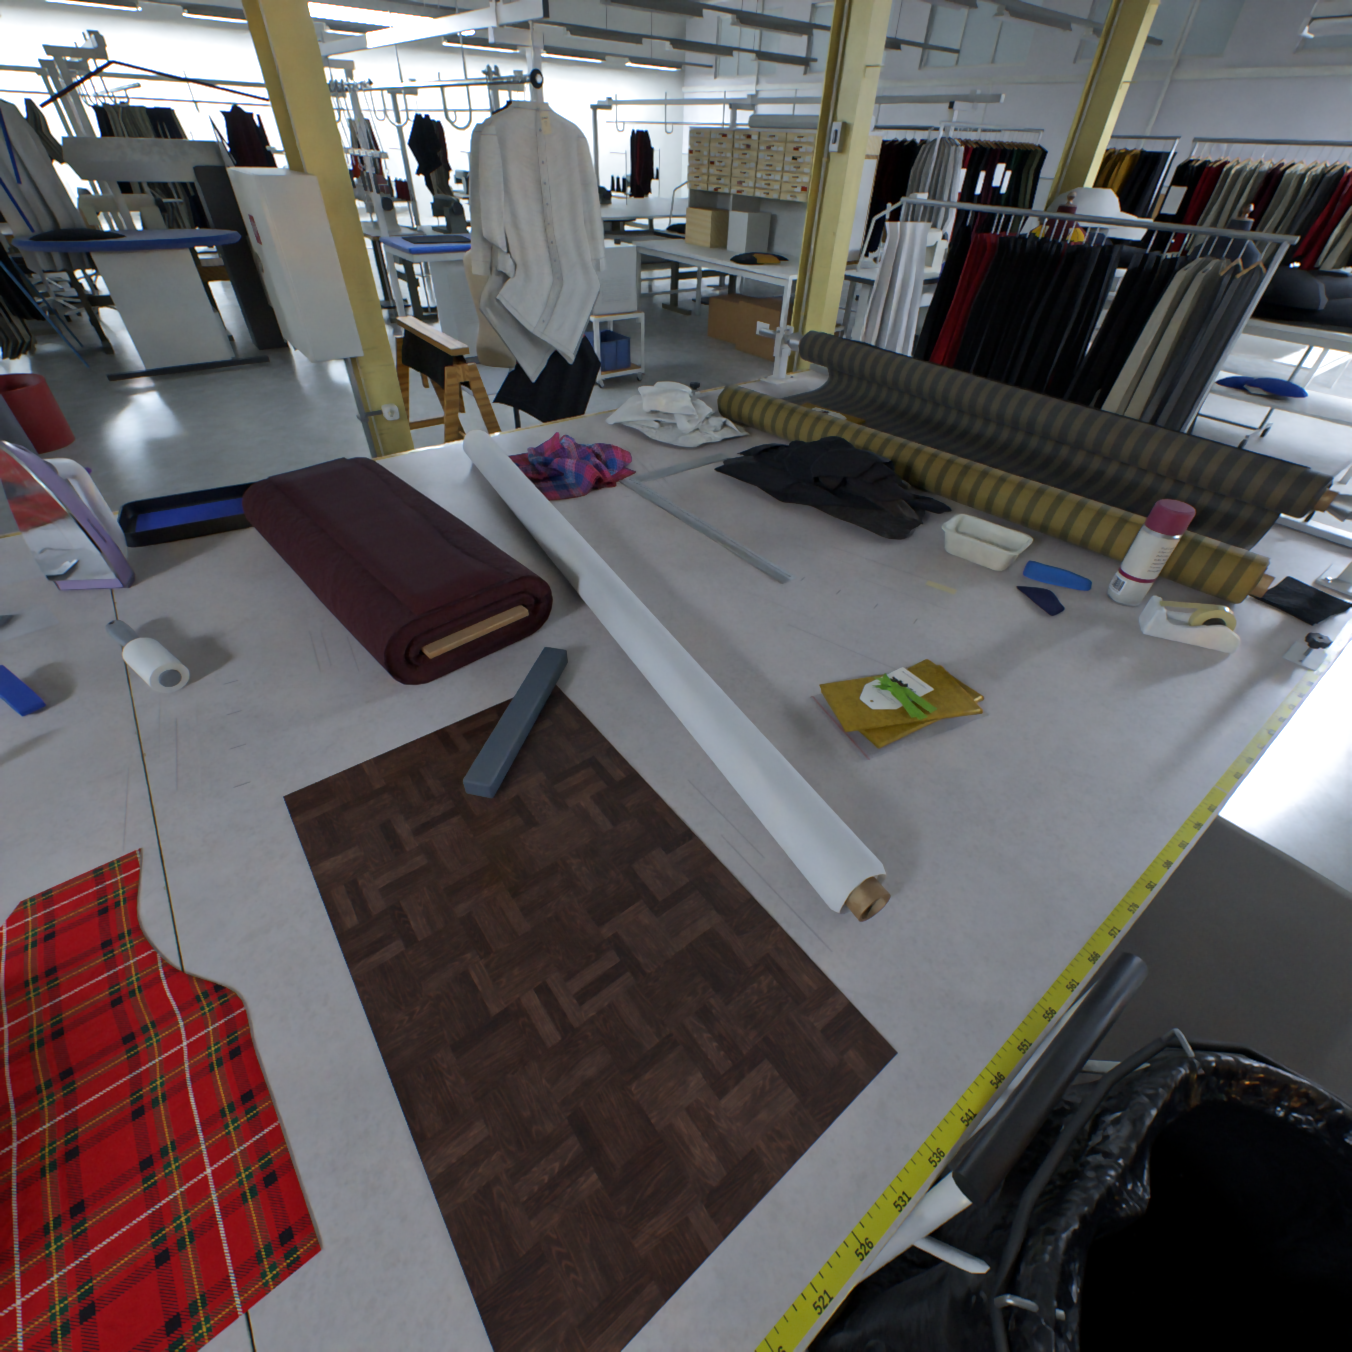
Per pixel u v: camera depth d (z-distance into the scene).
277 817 0.814
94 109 6.859
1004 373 3.399
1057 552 1.430
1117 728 0.995
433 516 1.194
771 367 5.836
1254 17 8.737
